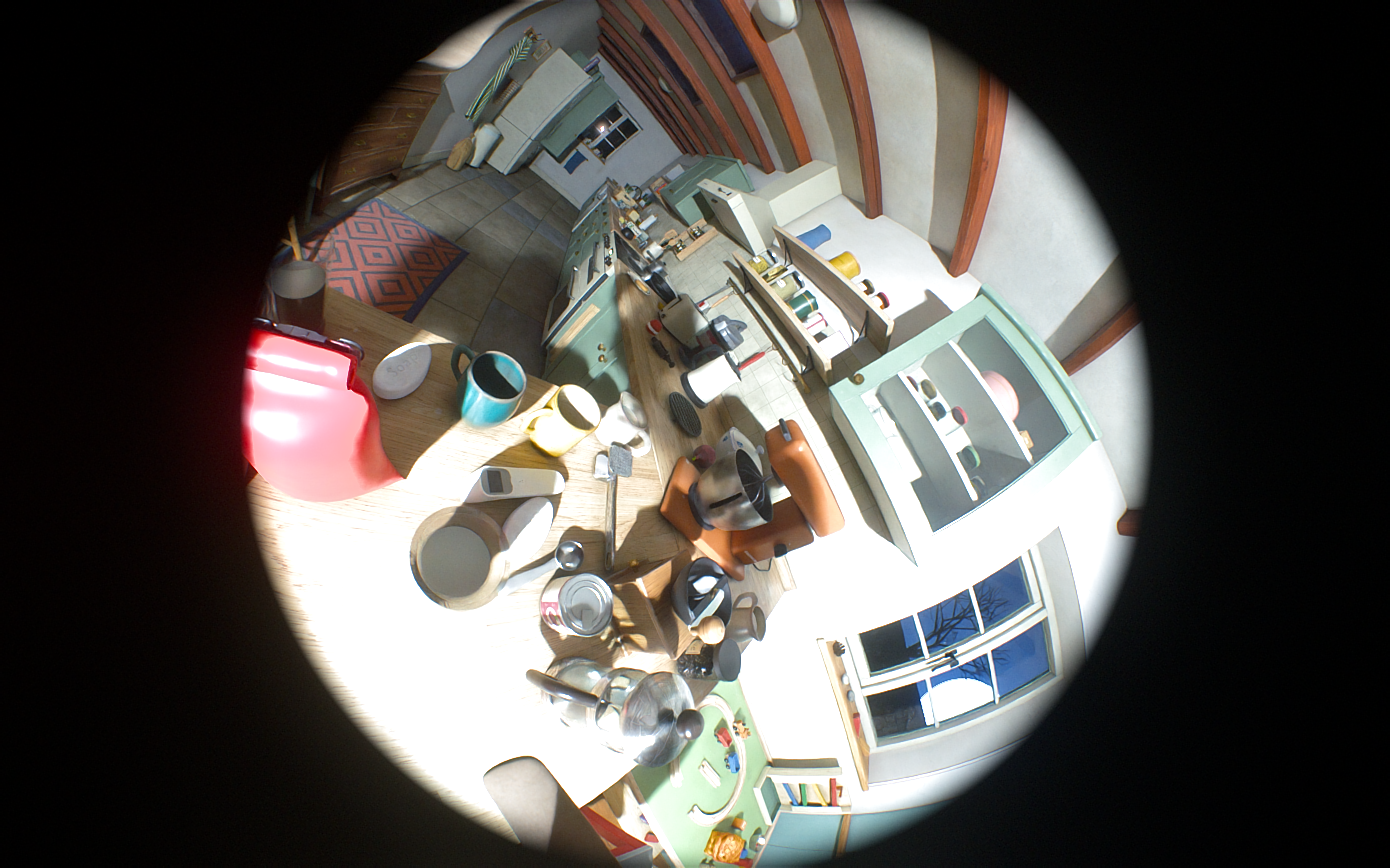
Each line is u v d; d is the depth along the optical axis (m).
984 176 0.279
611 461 0.393
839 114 0.623
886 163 0.670
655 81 1.469
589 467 0.411
